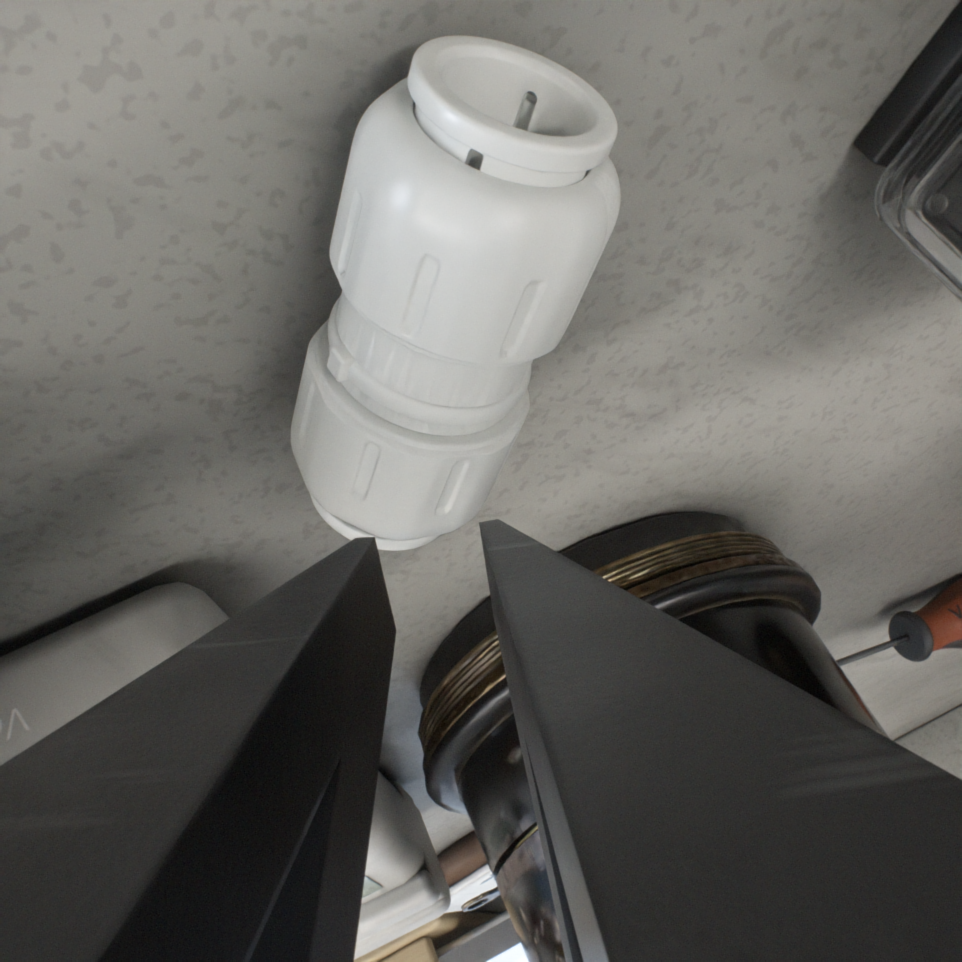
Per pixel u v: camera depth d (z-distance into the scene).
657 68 0.113
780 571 0.197
